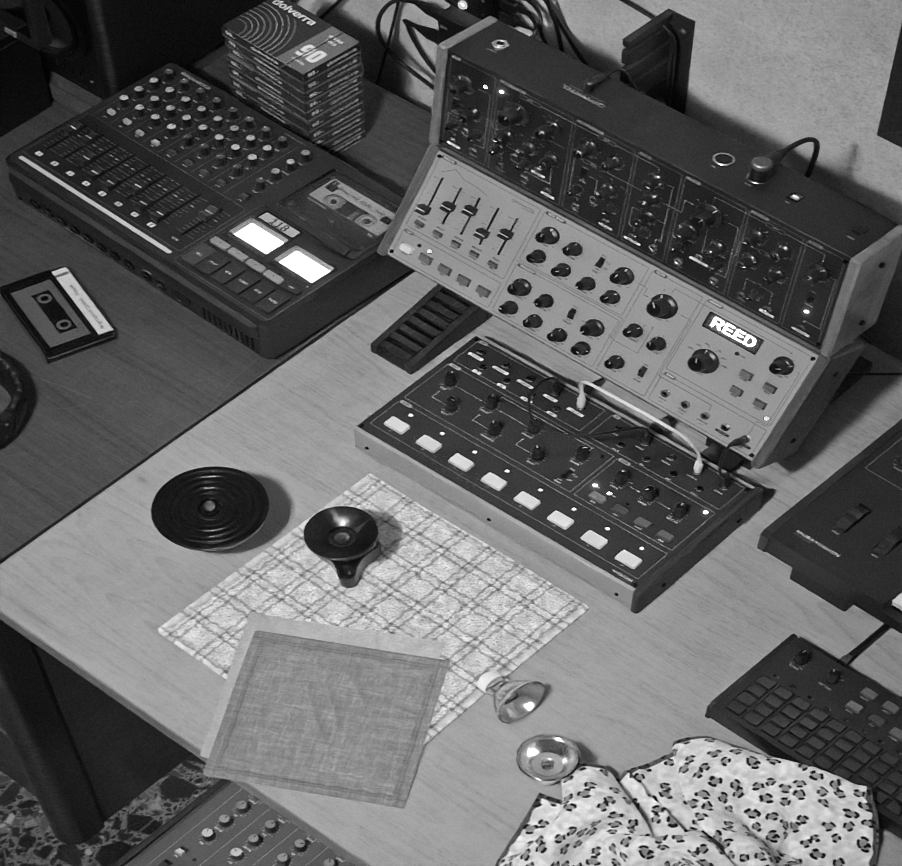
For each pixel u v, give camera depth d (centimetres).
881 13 200.0
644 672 207.5
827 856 195.8
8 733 248.1
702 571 213.9
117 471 221.6
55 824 271.0
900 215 219.9
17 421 221.4
